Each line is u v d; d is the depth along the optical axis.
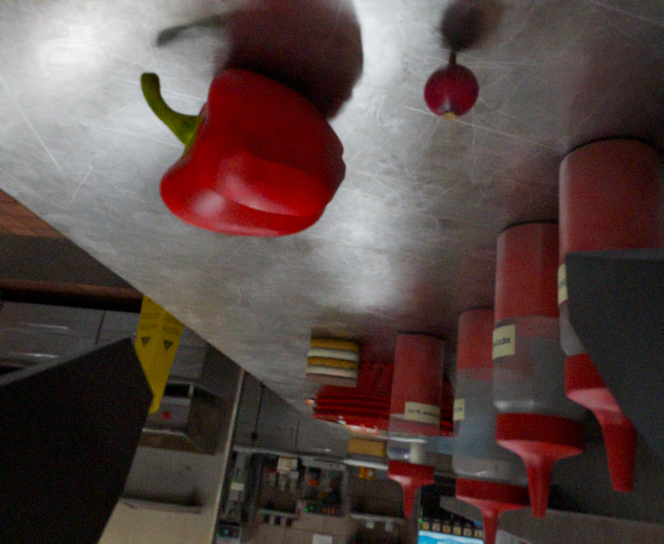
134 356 0.079
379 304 0.624
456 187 0.366
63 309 4.287
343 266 0.527
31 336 4.238
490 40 0.247
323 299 0.633
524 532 0.775
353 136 0.327
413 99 0.290
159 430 3.867
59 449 0.061
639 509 1.163
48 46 0.289
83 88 0.318
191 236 0.505
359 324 0.714
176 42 0.273
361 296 0.605
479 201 0.380
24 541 0.055
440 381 0.708
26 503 0.056
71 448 0.062
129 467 0.072
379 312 0.653
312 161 0.273
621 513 1.255
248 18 0.253
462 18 0.238
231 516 5.957
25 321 4.286
